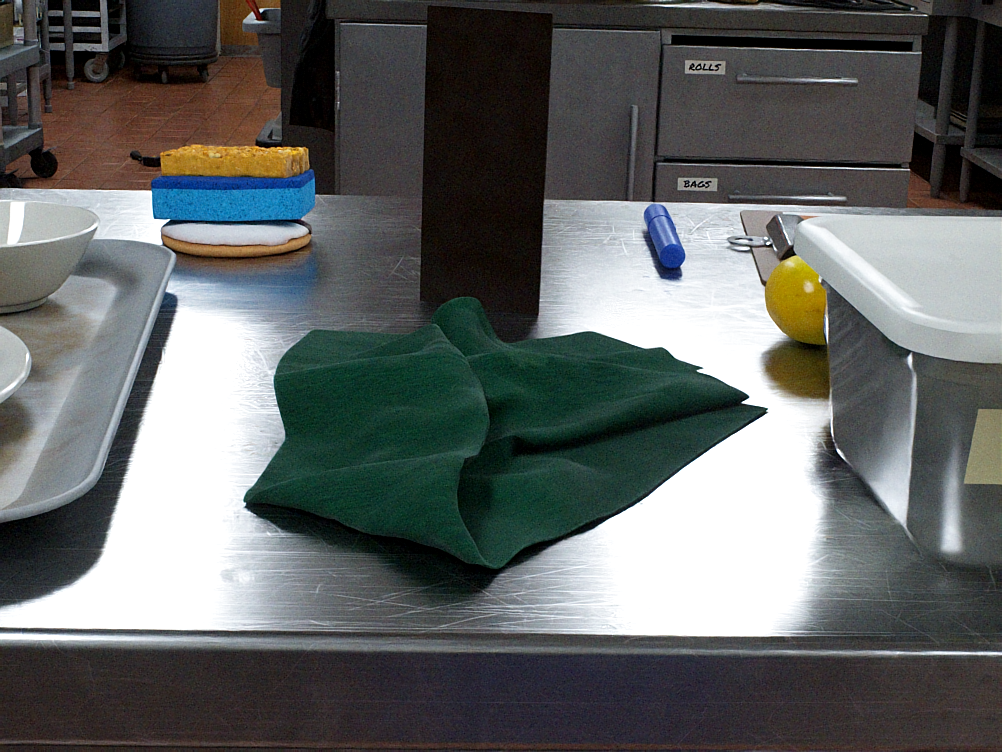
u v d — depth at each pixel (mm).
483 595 593
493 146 937
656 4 3047
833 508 683
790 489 703
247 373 835
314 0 3843
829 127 3104
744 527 661
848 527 664
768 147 3112
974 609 594
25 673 558
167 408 780
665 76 3065
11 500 657
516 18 913
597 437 755
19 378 740
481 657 562
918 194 6130
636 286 1029
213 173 1098
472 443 688
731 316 967
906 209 1287
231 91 8186
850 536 655
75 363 833
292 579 601
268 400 795
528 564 620
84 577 597
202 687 561
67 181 5893
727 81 3072
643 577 612
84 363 832
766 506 683
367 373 743
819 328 887
